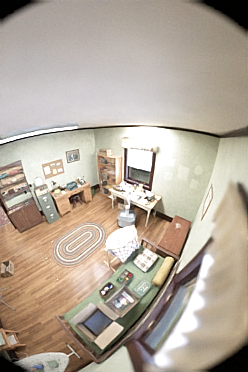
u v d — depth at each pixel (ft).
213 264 0.997
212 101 0.887
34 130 3.459
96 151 13.932
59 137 9.958
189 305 1.155
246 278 0.330
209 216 3.439
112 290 3.994
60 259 6.742
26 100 0.879
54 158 10.358
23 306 3.018
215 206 3.087
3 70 0.239
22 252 6.553
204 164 6.417
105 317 2.862
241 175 1.525
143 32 0.208
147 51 0.362
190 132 6.283
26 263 5.818
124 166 11.624
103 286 4.172
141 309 3.197
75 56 0.390
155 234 8.984
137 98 1.454
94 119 4.395
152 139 8.509
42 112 1.693
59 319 2.256
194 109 1.514
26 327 1.902
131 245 5.453
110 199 13.878
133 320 2.759
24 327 1.843
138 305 3.387
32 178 9.168
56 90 0.882
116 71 0.650
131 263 5.478
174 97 1.164
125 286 3.891
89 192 12.707
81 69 0.569
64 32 0.171
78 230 9.439
